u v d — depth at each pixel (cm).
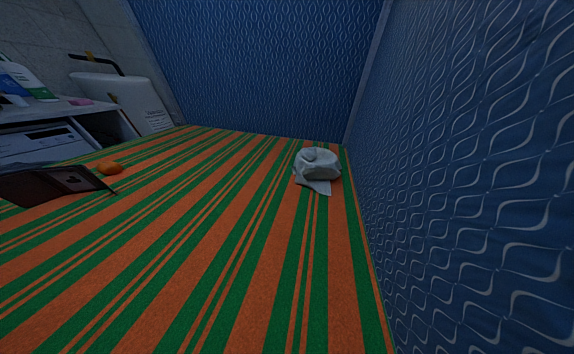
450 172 20.4
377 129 47.9
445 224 19.9
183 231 40.8
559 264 11.6
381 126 45.2
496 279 14.5
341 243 40.2
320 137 97.0
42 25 120.2
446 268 19.0
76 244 37.3
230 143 89.1
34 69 118.8
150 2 73.3
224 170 65.6
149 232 40.3
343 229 43.8
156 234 39.9
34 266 33.6
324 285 32.2
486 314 14.9
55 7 124.3
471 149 18.4
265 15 67.1
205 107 100.3
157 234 39.9
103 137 139.8
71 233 39.5
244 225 43.2
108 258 35.0
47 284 31.2
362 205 49.6
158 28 78.7
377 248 35.7
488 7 20.3
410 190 27.4
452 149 20.8
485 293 15.1
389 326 27.8
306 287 31.7
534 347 12.2
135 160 68.0
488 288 15.0
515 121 15.1
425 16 33.7
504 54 17.3
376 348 25.6
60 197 48.8
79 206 46.3
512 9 17.7
